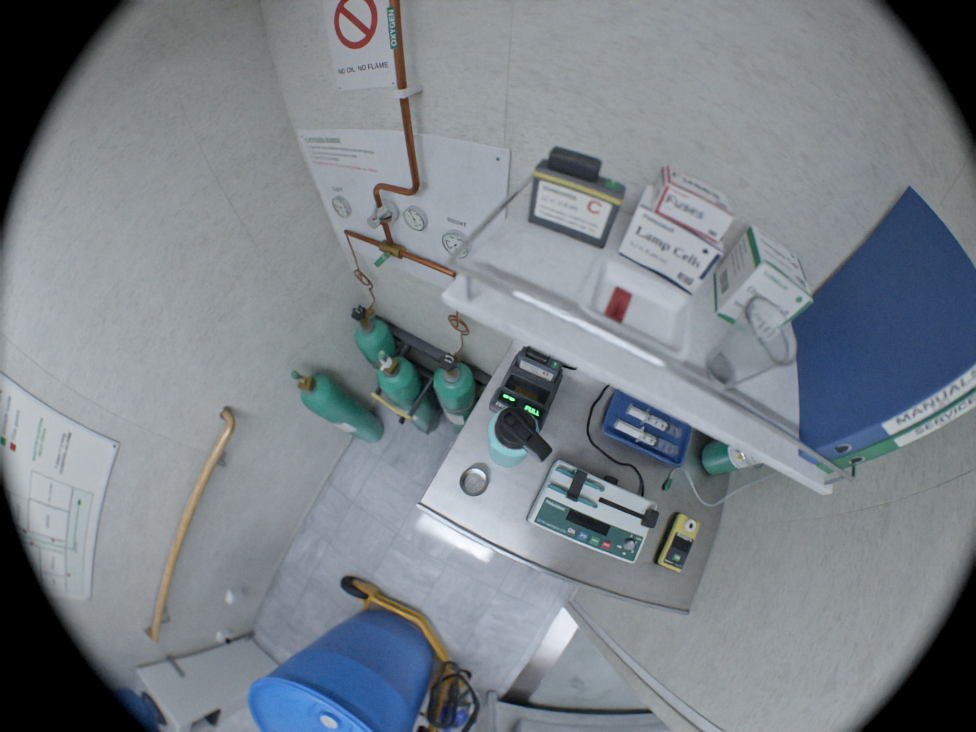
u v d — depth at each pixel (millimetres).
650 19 149
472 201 500
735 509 568
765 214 256
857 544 163
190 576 472
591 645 1023
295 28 238
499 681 910
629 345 225
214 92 241
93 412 187
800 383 260
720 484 644
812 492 340
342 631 704
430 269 751
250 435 786
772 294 233
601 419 731
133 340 301
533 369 713
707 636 361
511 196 311
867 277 156
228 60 213
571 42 214
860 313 167
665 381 259
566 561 563
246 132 383
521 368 732
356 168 542
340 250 911
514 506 623
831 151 133
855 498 218
